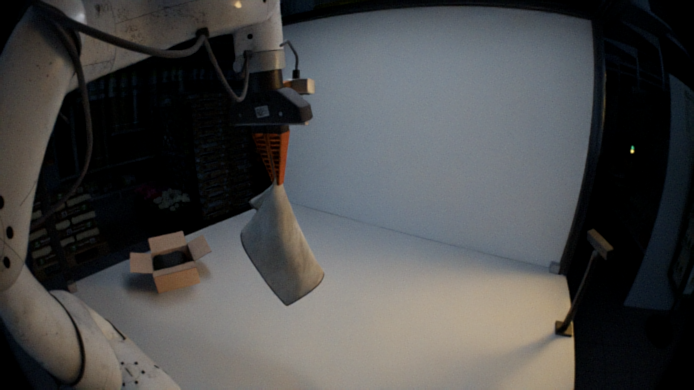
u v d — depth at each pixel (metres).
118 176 4.014
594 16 0.615
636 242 1.648
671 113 1.059
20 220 0.086
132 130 3.855
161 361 0.562
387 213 1.353
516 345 0.641
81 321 0.188
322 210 1.564
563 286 0.861
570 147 0.855
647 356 0.906
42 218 0.166
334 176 1.464
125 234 2.778
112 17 0.160
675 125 1.052
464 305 0.831
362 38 1.191
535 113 0.901
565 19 0.728
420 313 0.809
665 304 1.228
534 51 0.838
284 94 0.397
